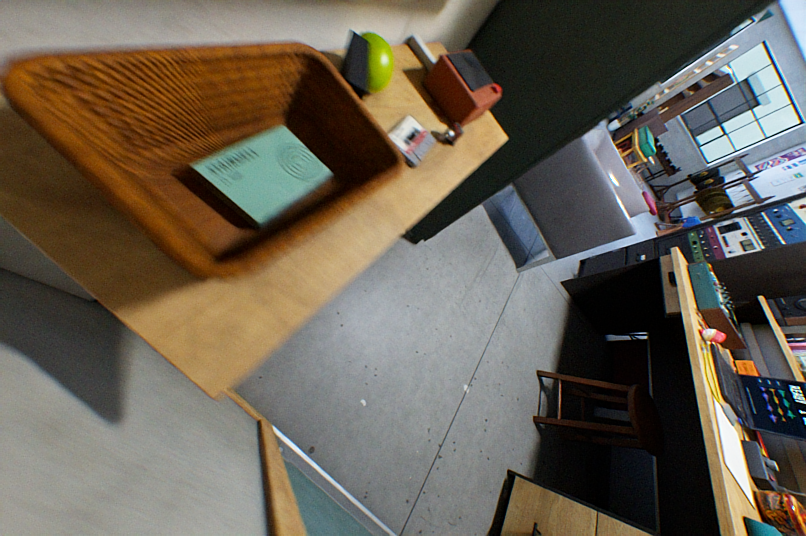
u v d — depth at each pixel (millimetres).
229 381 196
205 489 240
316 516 430
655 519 1346
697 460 1308
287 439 831
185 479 229
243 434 505
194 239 199
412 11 448
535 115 750
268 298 229
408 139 397
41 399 176
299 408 876
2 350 186
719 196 4862
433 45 568
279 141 256
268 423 771
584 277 2061
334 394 950
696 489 1237
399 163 271
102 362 293
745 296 1605
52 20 182
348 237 294
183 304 196
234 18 262
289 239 181
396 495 959
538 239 2248
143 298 184
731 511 729
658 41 547
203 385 188
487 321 1544
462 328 1412
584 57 623
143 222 140
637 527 845
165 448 245
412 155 389
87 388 228
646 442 1124
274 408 838
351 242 294
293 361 910
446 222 1196
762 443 1141
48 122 132
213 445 342
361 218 313
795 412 1044
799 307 1355
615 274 1906
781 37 4523
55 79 146
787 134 5094
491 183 954
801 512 802
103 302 173
